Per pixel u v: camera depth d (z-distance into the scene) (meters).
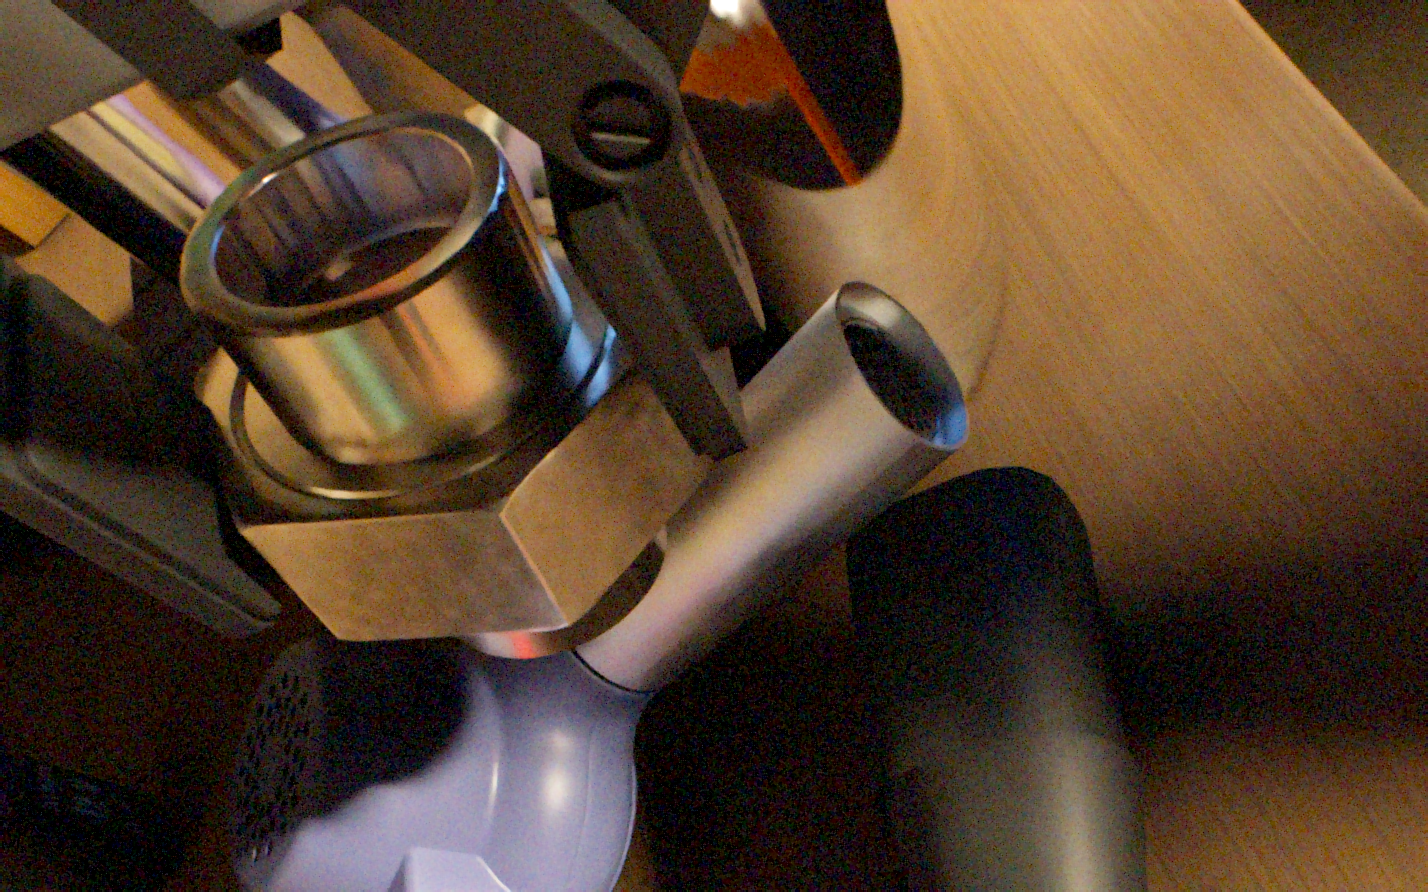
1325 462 0.257
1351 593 0.246
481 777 0.263
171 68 0.091
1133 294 0.296
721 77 0.221
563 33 0.102
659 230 0.128
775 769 0.309
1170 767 0.254
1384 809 0.230
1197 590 0.263
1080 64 0.328
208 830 0.435
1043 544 0.232
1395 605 0.240
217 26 0.089
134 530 0.144
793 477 0.214
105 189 0.211
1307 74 1.350
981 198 0.305
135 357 0.155
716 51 0.218
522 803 0.265
